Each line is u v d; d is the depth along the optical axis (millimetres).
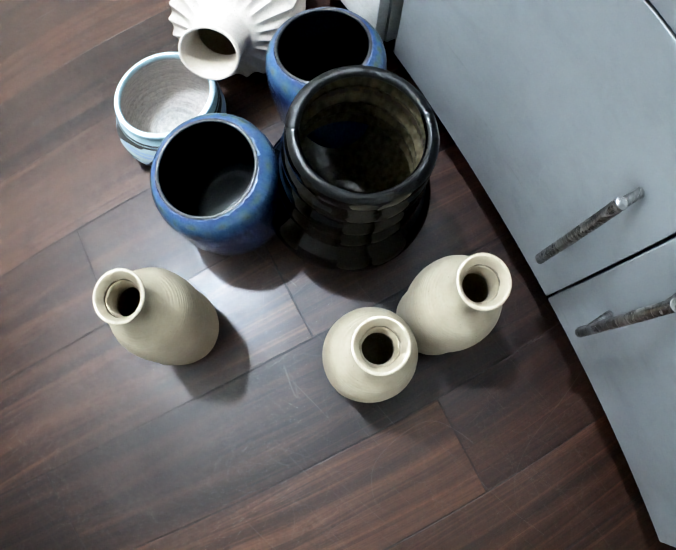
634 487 757
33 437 767
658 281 455
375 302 810
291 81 660
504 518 752
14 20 911
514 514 753
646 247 453
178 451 768
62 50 893
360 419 779
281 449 771
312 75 844
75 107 869
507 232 831
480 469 766
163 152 637
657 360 508
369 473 765
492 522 751
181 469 763
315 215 609
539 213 623
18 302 806
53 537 737
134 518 747
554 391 787
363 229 612
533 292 814
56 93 875
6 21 911
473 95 627
